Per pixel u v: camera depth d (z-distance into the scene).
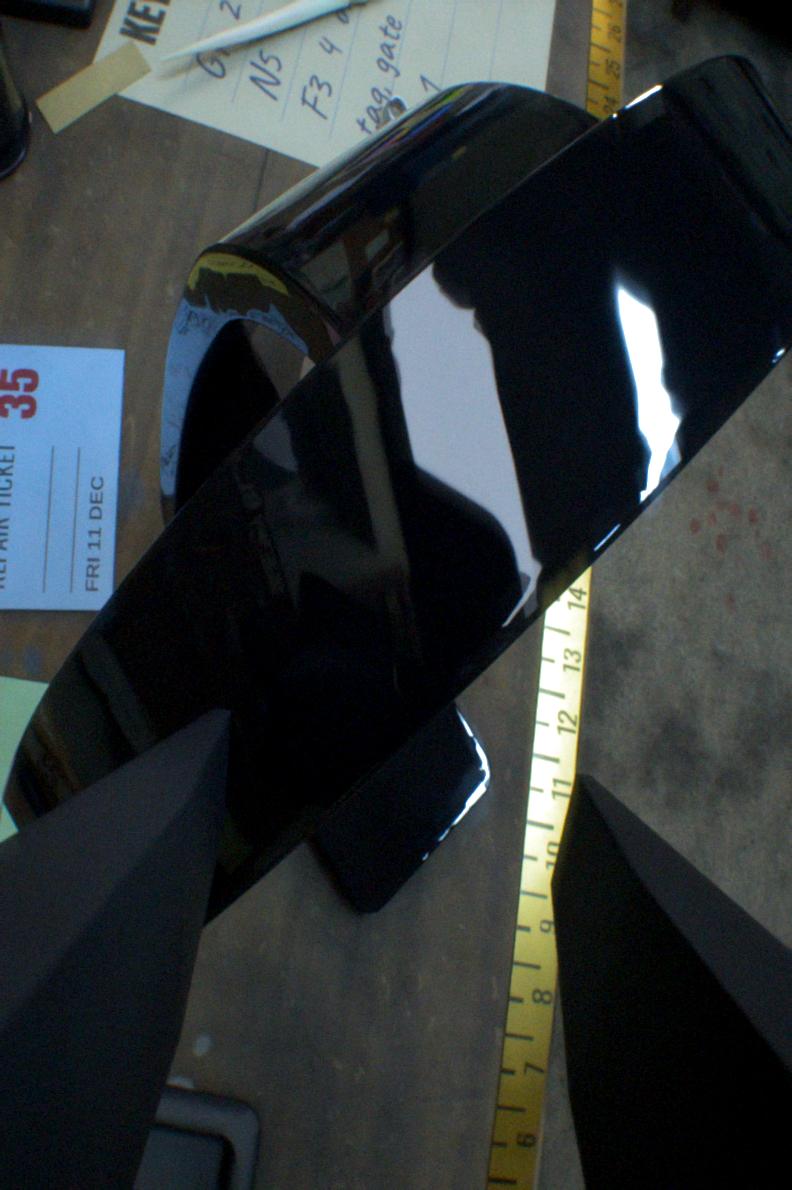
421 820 0.316
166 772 0.052
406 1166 0.297
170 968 0.051
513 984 0.320
